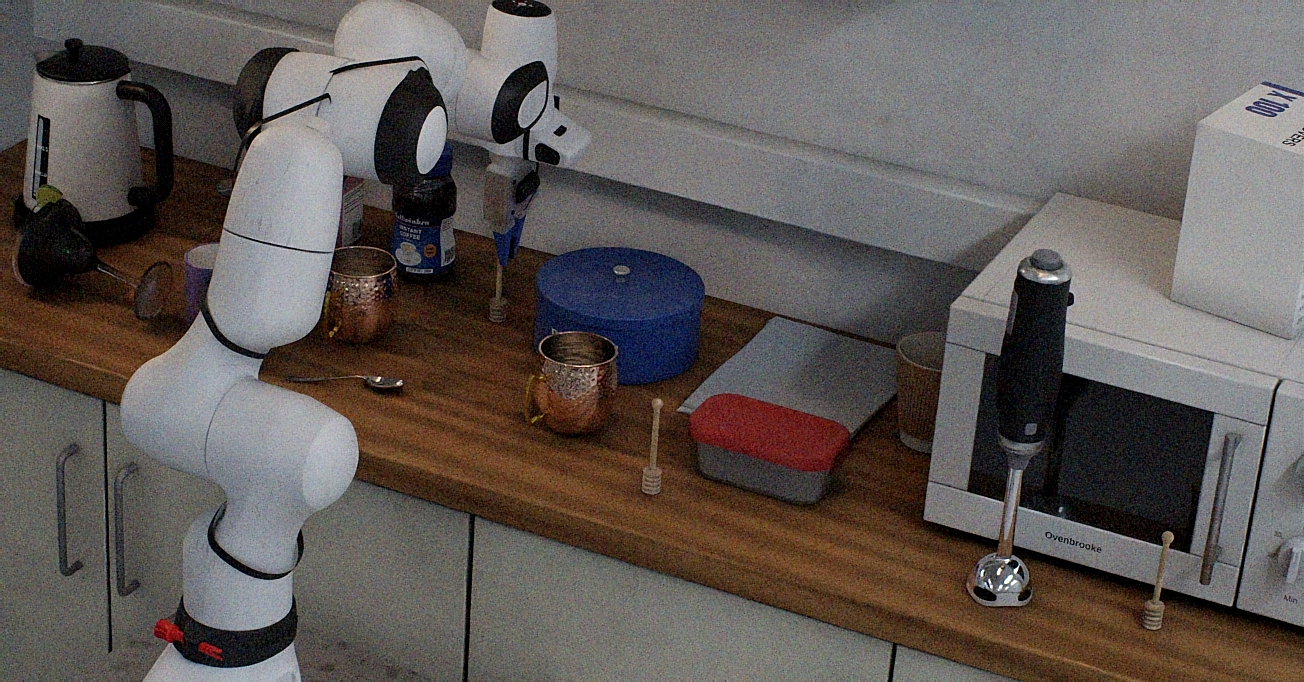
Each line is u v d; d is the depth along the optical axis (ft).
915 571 9.545
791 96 10.943
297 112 8.898
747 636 9.659
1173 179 10.358
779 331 11.115
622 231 11.519
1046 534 9.570
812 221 10.918
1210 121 9.279
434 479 9.970
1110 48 10.278
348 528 10.278
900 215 10.737
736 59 10.989
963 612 9.321
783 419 10.038
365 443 10.109
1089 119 10.420
